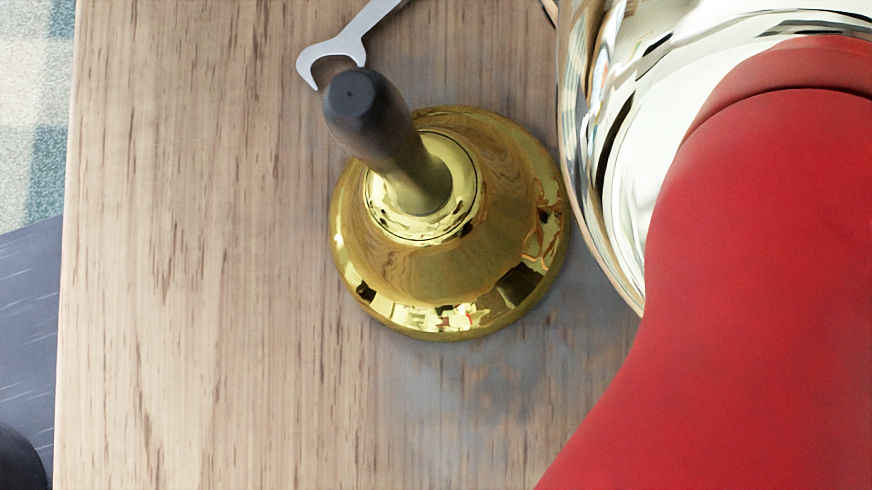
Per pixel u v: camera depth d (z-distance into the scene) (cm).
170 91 52.9
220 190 52.4
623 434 9.1
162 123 52.9
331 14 52.2
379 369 51.2
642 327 10.9
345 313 51.5
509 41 51.2
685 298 10.5
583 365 50.2
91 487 52.4
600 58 12.7
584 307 50.3
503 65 51.2
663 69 12.1
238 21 52.7
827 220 10.7
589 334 50.2
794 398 9.2
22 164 145.2
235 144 52.4
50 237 142.9
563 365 50.3
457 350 50.8
